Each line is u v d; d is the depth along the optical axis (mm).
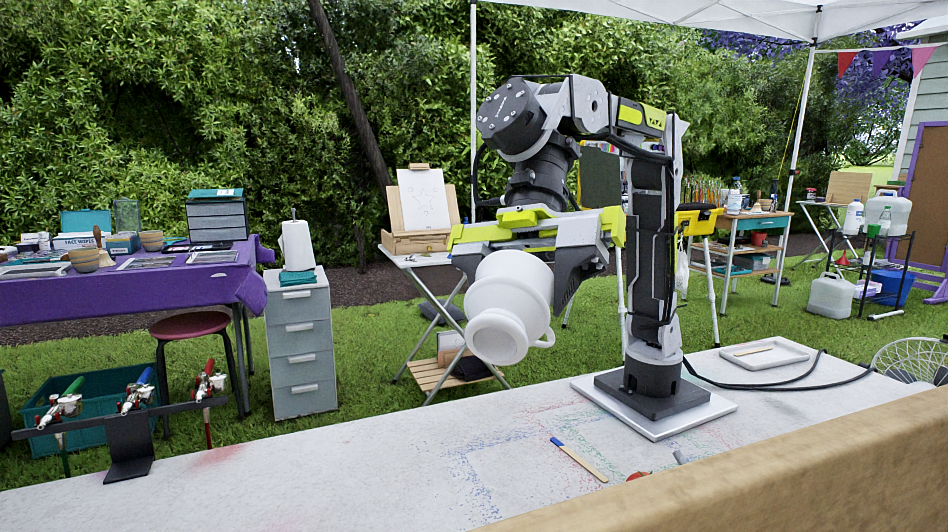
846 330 3174
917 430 128
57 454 1883
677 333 805
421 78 4354
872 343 2969
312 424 2080
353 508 590
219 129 3868
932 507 142
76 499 604
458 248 498
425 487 627
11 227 3509
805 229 7294
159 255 2031
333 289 4093
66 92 3477
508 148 472
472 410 811
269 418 2152
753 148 6166
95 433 1925
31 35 3276
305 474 651
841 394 872
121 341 2994
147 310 1797
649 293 765
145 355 2795
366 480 640
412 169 2121
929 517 142
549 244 465
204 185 4034
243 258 1985
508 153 480
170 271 1797
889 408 136
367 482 636
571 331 3135
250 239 2392
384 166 4488
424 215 2108
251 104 4054
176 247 2171
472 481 638
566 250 430
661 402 789
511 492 619
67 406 641
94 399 1890
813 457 115
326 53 4210
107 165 3495
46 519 572
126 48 3573
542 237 467
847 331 3223
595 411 810
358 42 4528
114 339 2986
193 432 2045
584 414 801
